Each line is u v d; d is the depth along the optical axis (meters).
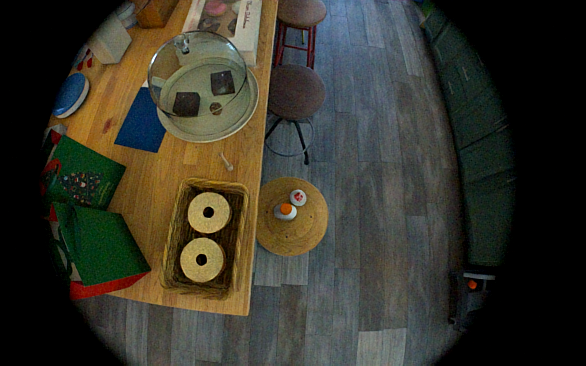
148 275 0.537
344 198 1.531
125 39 0.711
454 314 1.318
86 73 0.711
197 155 0.624
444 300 1.348
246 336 1.295
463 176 1.467
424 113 1.723
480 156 1.296
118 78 0.698
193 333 1.292
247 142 0.636
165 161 0.618
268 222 0.837
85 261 0.356
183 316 1.319
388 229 1.477
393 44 1.920
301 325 1.317
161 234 0.565
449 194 1.545
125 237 0.527
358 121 1.689
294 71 1.040
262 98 0.674
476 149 1.333
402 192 1.546
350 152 1.621
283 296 1.363
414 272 1.402
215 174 0.610
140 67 0.709
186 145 0.631
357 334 1.301
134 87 0.687
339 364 1.251
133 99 0.674
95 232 0.433
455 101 1.528
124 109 0.664
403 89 1.781
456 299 1.347
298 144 1.633
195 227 0.510
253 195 0.595
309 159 1.603
